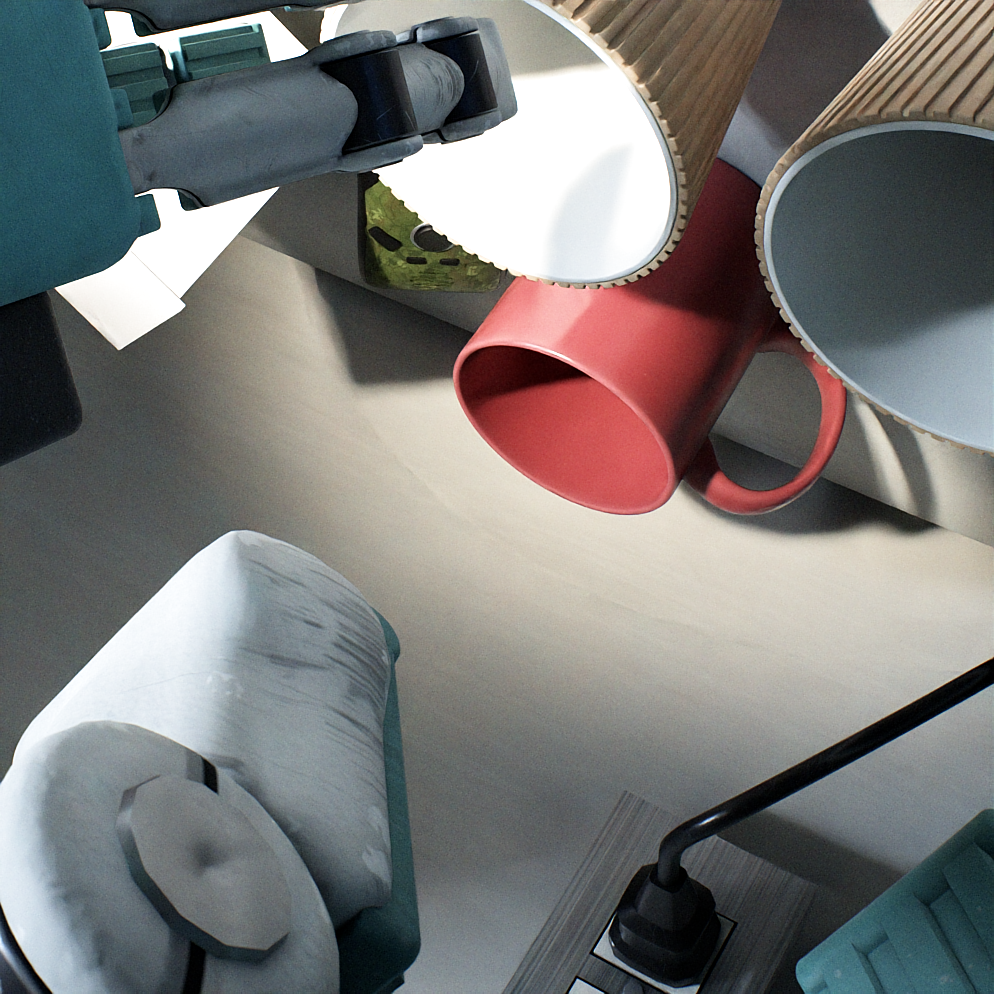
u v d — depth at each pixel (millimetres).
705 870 450
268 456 639
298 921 53
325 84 221
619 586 573
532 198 408
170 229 481
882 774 504
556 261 392
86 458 652
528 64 426
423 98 235
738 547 576
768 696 532
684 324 453
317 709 67
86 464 650
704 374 454
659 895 393
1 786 50
